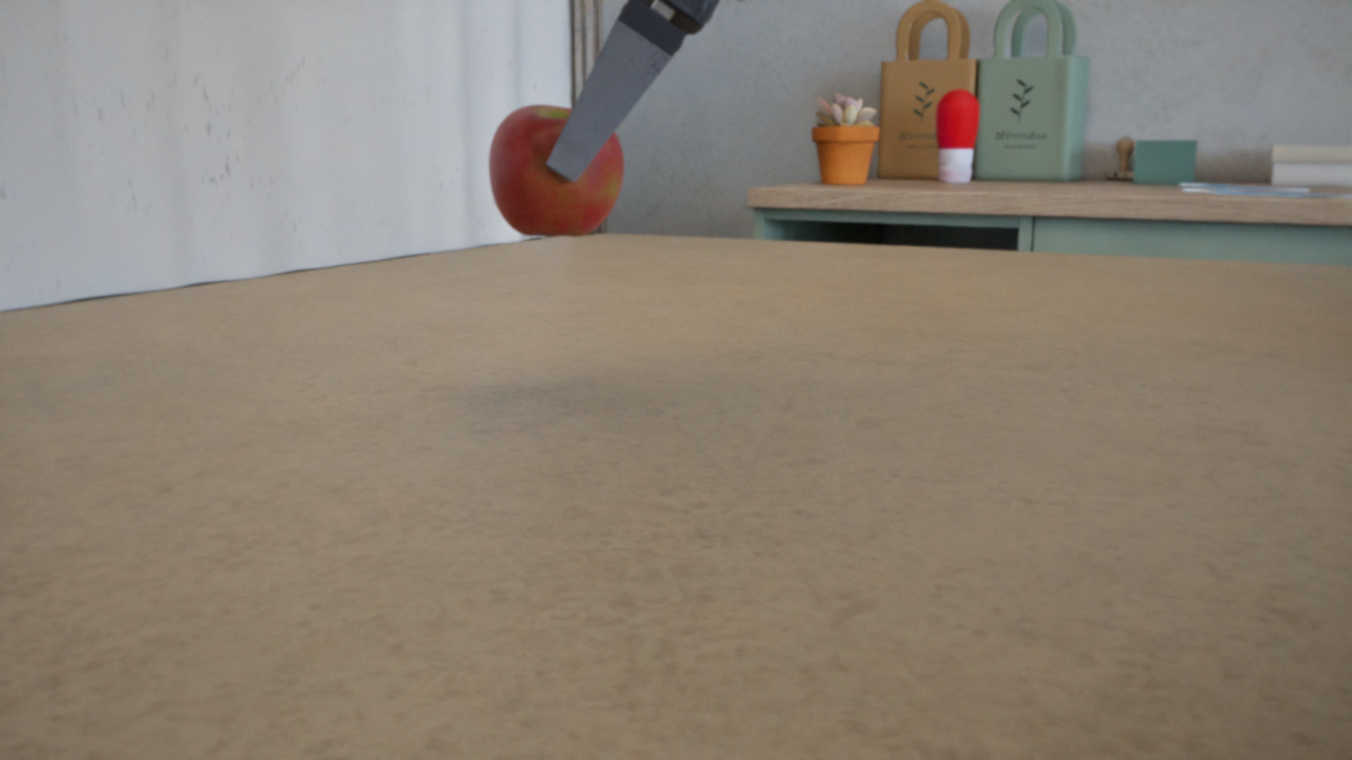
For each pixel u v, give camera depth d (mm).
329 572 337
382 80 1203
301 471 440
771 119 2285
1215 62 1875
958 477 431
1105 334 749
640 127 2438
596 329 770
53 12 879
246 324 792
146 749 239
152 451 468
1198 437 489
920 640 291
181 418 524
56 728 247
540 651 285
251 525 378
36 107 869
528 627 299
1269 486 420
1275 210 1337
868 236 2118
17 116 855
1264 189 1558
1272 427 506
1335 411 536
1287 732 245
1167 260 1210
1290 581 329
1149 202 1403
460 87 1314
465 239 1347
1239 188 1610
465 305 883
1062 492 413
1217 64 1874
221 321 806
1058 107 1859
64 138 898
